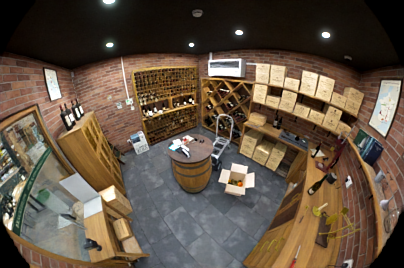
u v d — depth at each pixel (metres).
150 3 0.390
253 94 2.080
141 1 0.335
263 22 0.642
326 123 1.026
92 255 0.270
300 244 0.362
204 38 1.426
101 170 1.144
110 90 1.860
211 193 1.797
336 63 0.637
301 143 1.502
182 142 1.561
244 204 1.555
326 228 0.338
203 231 1.219
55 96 0.601
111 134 2.275
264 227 1.144
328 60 0.736
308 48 0.800
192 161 1.266
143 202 1.581
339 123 0.827
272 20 0.548
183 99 3.362
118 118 2.268
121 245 0.804
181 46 1.876
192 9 0.569
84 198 0.664
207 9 0.571
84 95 1.460
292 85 1.300
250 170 2.203
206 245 1.031
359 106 0.454
